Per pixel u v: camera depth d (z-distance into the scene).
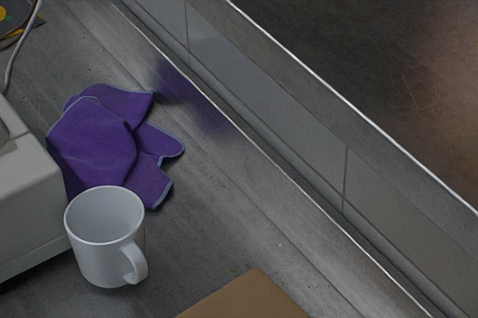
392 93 0.375
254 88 1.090
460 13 0.411
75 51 1.399
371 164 0.375
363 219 1.004
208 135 1.213
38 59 1.388
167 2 1.193
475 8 0.413
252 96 1.103
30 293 1.092
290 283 1.095
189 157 1.241
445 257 0.902
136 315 1.067
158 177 1.195
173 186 1.205
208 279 1.101
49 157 1.048
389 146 0.359
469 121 0.363
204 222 1.162
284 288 1.090
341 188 1.016
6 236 1.045
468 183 0.341
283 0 0.420
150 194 1.181
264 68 0.417
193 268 1.113
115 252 1.033
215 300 1.065
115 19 1.318
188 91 1.208
